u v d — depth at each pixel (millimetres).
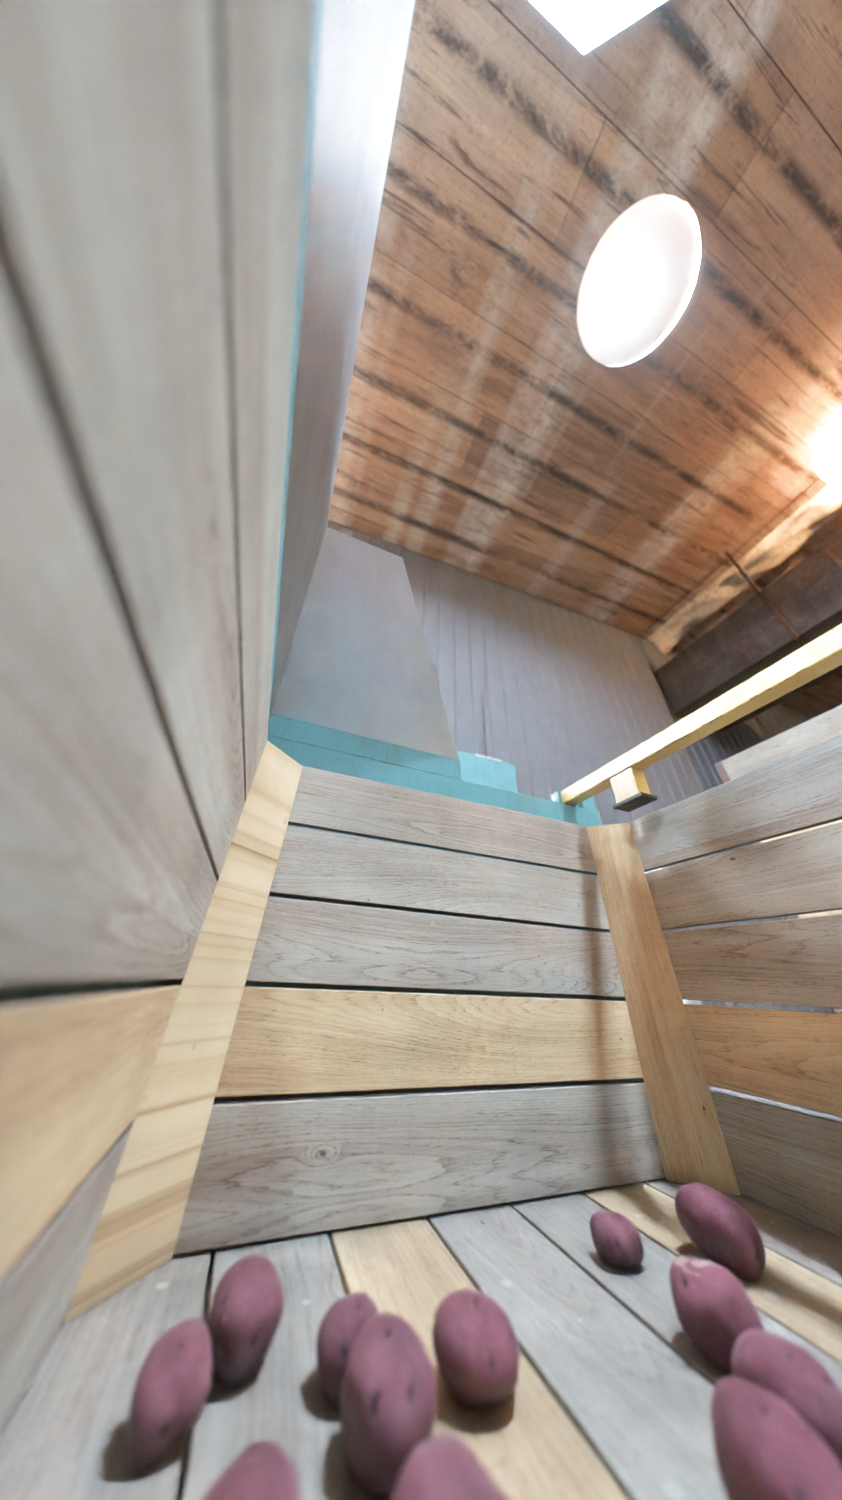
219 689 335
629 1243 478
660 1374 346
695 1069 767
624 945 925
